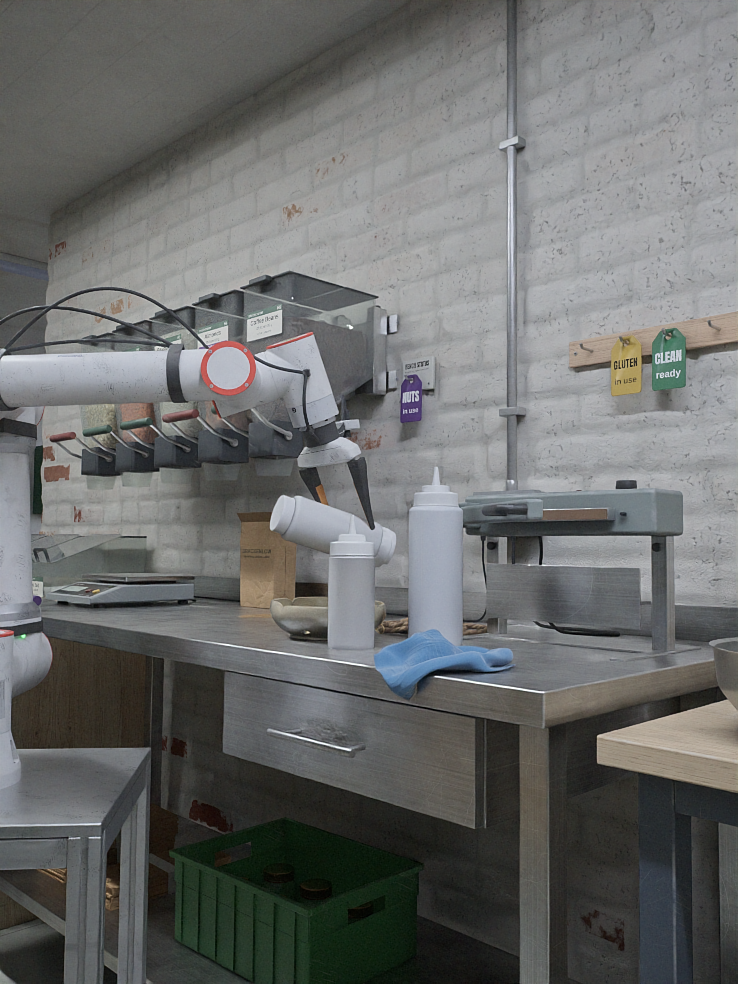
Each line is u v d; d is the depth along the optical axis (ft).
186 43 7.276
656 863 2.900
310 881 5.670
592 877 5.227
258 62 7.553
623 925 5.075
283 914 4.873
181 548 8.612
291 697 4.081
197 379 4.159
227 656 4.389
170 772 8.556
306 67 7.567
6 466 4.536
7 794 3.912
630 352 5.091
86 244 10.366
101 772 4.302
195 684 8.331
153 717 8.356
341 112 7.210
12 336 16.856
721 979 4.394
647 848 2.925
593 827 5.241
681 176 5.038
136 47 7.342
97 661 8.361
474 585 5.967
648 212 5.196
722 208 4.855
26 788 4.010
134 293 4.245
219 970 5.176
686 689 3.805
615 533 4.220
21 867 3.489
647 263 5.164
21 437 4.568
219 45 7.301
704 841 4.773
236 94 8.095
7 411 4.400
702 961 4.753
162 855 6.660
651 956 2.897
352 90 7.122
